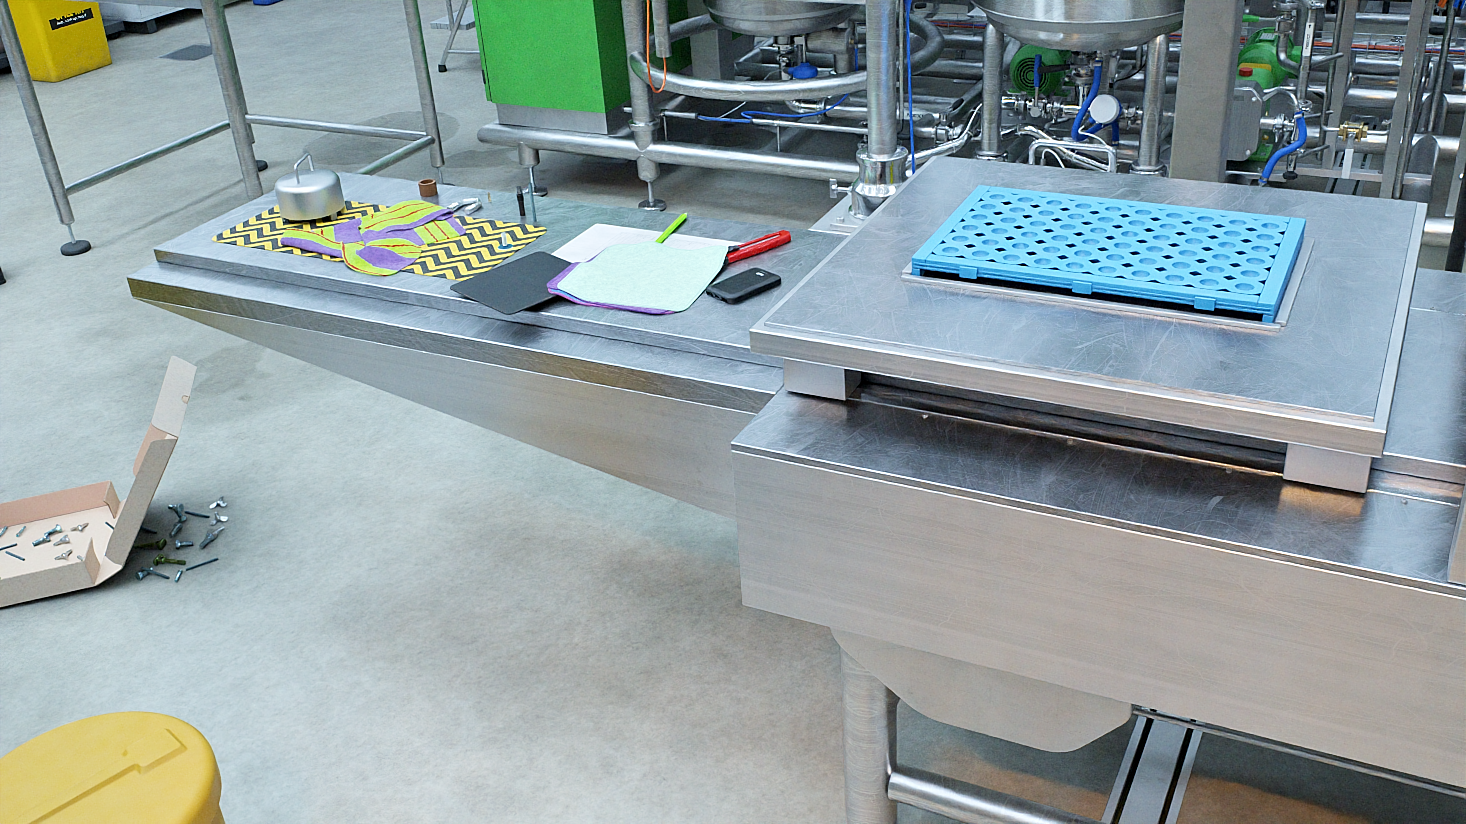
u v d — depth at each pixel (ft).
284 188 8.154
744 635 9.106
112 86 22.552
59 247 16.225
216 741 8.529
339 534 10.476
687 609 9.389
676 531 10.222
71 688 9.070
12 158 19.431
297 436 11.857
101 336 13.935
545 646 9.138
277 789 8.129
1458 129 16.704
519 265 7.392
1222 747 7.938
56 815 6.214
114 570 9.968
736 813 7.731
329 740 8.471
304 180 8.214
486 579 9.844
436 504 10.760
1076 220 6.353
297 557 10.240
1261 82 13.144
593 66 15.557
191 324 14.052
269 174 18.088
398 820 7.849
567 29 15.488
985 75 13.469
